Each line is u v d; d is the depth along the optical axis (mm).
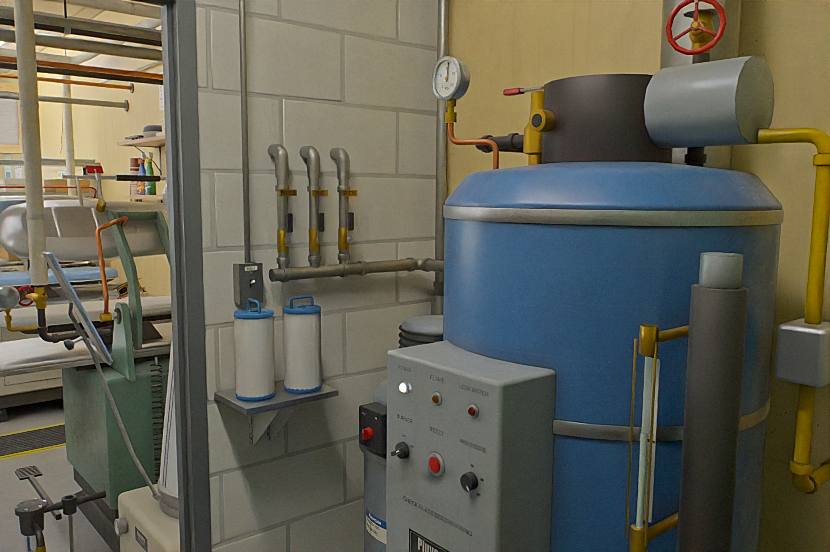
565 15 2078
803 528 1663
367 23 2280
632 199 1132
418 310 2547
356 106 2287
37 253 2551
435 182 2538
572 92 1334
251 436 2150
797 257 1629
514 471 1146
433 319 2172
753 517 1305
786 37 1612
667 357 1154
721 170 1211
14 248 2835
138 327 2908
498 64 2295
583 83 1319
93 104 4898
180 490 2073
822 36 1554
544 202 1175
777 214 1236
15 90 7535
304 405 2270
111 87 4849
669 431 1167
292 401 1992
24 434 4349
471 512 1179
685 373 1163
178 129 1923
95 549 2971
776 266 1288
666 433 1167
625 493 1183
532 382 1153
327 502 2369
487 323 1272
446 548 1236
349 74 2256
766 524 1730
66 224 2979
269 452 2204
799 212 1618
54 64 3249
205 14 1933
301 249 2205
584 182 1169
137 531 2522
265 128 2084
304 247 2213
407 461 1303
